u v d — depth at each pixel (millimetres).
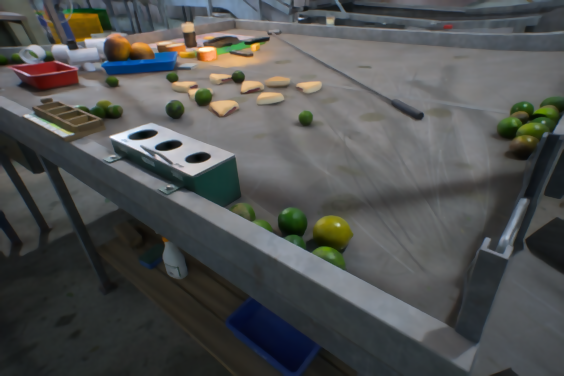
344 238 548
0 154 1612
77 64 1782
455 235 599
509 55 1660
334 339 461
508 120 891
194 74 1681
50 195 2141
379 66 1641
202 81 1564
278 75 1596
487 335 442
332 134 995
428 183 745
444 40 1916
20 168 2467
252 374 922
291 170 824
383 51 1919
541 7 2967
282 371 898
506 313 472
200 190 639
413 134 965
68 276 1547
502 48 1757
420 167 806
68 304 1415
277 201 713
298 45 2212
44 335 1306
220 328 1044
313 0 3616
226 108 1173
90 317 1354
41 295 1467
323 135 992
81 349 1244
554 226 549
